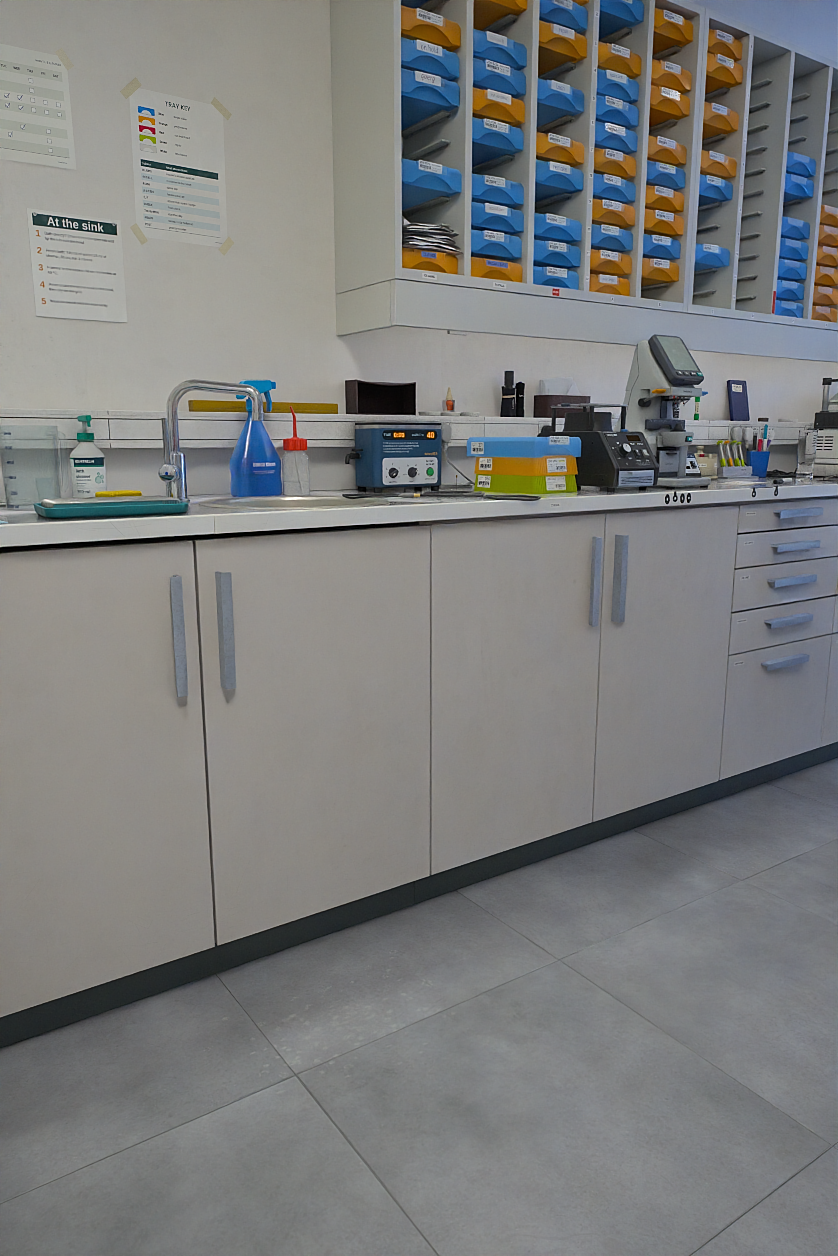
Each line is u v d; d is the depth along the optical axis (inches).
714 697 96.65
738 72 99.73
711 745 97.86
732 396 123.32
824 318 117.60
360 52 79.66
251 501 78.28
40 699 56.83
